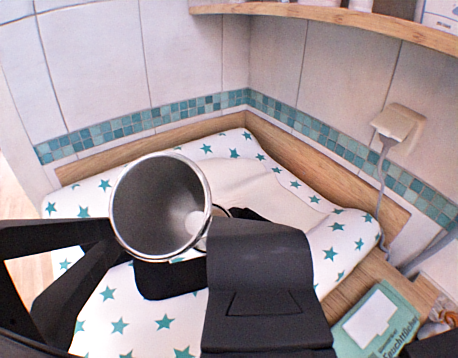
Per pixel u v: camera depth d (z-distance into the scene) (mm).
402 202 375
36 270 1262
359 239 353
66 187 446
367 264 394
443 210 305
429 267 349
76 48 363
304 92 490
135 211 115
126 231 101
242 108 688
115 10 361
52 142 433
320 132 496
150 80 490
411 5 225
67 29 332
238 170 518
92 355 240
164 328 269
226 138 599
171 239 133
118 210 102
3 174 2080
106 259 96
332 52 390
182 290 331
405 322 260
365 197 429
